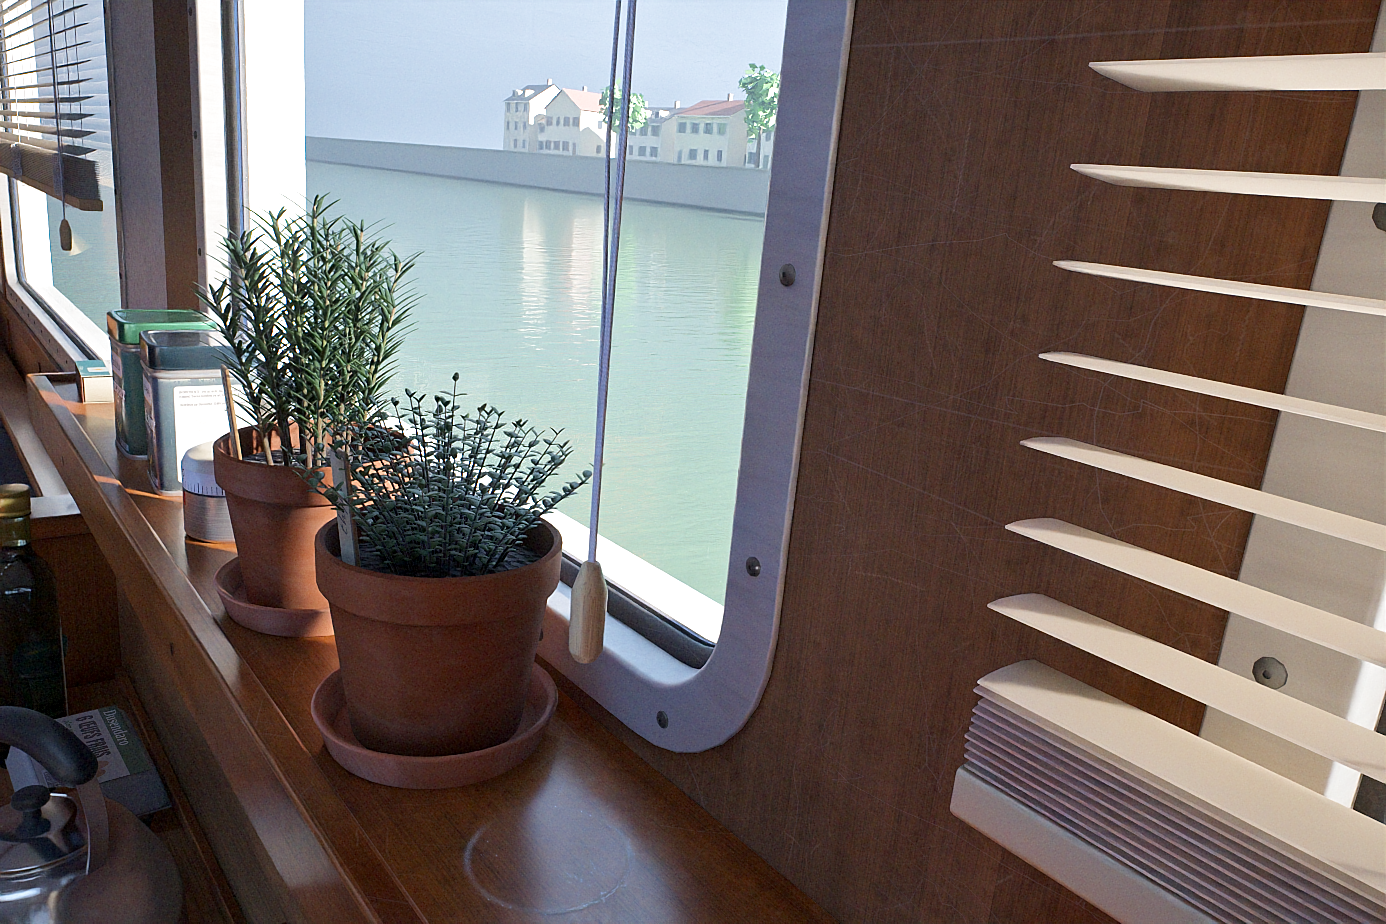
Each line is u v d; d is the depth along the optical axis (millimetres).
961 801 267
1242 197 248
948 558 329
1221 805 214
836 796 381
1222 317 254
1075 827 242
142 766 901
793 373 371
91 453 833
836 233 353
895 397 340
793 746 397
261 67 1013
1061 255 287
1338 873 198
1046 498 299
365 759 433
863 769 368
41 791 706
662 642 496
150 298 1257
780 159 366
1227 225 251
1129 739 235
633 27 332
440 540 421
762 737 411
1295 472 241
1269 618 204
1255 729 254
